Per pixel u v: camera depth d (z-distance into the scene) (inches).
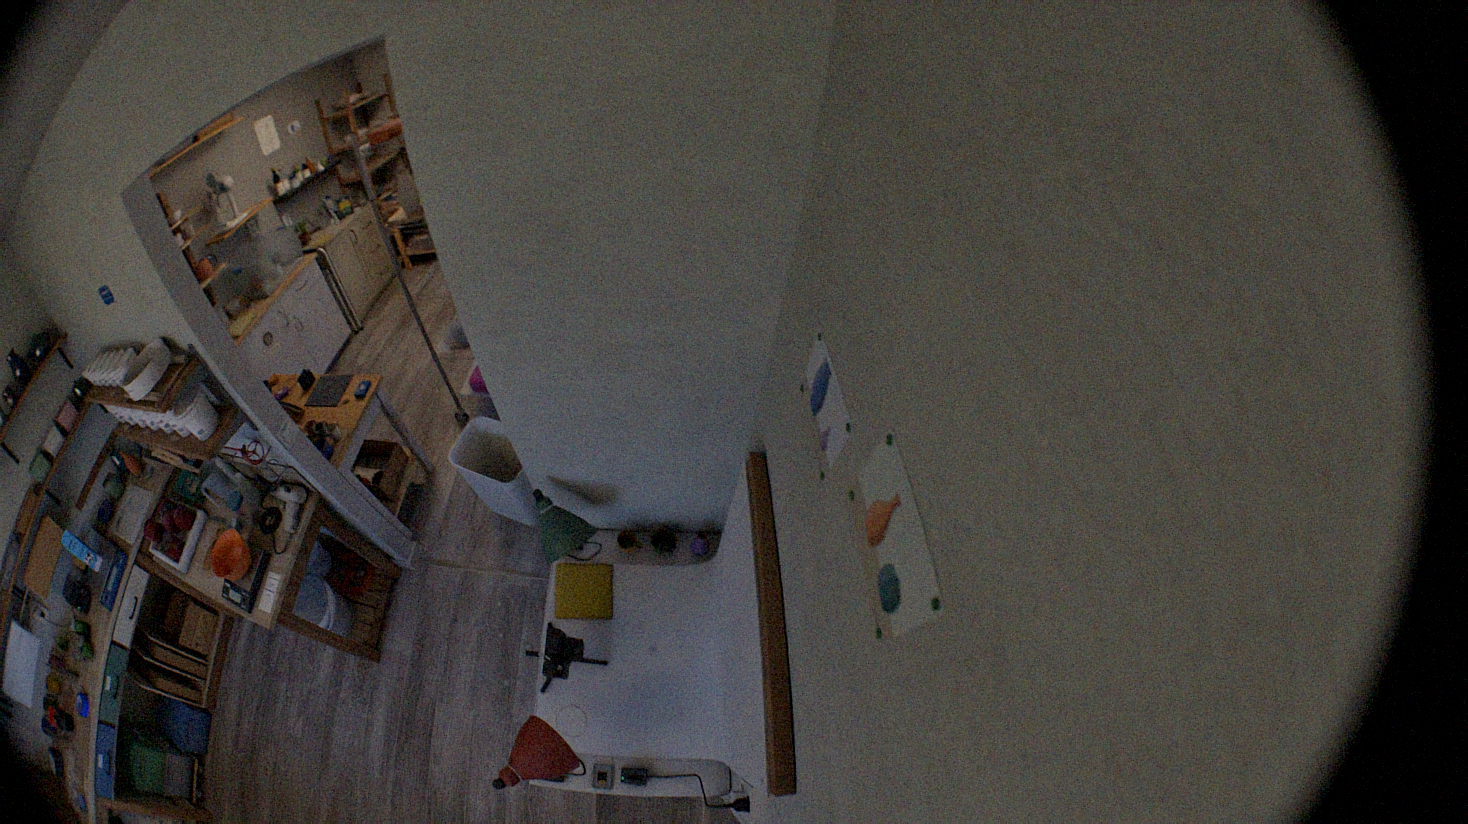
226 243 68.20
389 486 72.63
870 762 9.88
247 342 70.22
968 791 5.38
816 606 17.40
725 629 35.50
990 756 5.26
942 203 8.94
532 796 47.14
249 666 48.70
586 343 28.61
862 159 13.33
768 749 17.80
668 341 28.52
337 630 53.34
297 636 57.01
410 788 43.52
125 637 21.23
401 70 14.26
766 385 30.14
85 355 24.04
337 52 12.76
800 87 16.25
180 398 24.81
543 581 73.78
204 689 37.58
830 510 16.92
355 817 36.08
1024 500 6.34
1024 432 6.51
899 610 10.45
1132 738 2.39
